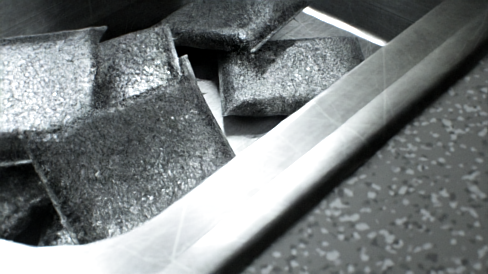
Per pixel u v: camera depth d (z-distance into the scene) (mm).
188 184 467
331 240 263
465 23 362
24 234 497
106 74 551
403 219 270
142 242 261
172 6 711
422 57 341
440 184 283
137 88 531
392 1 634
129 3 716
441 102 320
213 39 614
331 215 272
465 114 314
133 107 470
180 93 486
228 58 618
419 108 315
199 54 650
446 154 295
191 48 657
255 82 587
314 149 295
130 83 537
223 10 646
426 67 333
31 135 474
